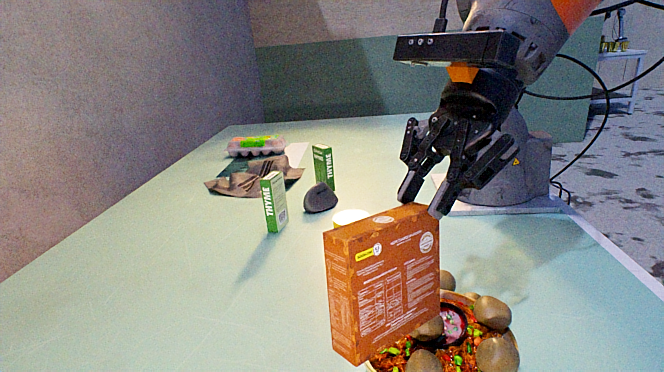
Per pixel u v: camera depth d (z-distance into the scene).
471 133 0.391
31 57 1.326
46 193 1.364
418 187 0.430
